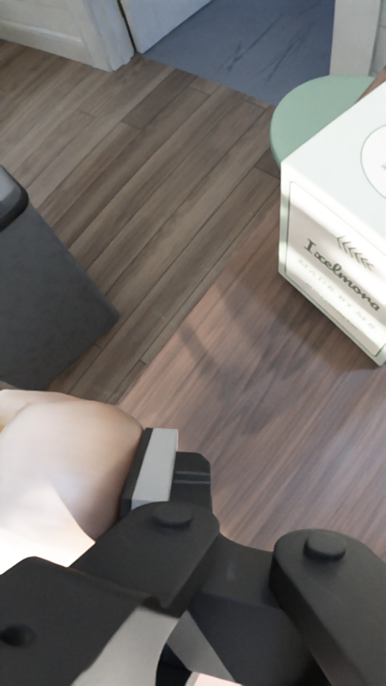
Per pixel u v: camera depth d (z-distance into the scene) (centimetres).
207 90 158.9
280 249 30.2
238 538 28.8
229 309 33.5
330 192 21.0
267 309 33.0
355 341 30.9
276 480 29.5
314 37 160.5
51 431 8.2
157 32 167.6
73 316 117.1
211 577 5.4
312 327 32.1
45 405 9.0
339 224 21.9
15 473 7.7
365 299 25.3
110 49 160.8
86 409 9.0
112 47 160.9
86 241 146.9
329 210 21.7
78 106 167.4
